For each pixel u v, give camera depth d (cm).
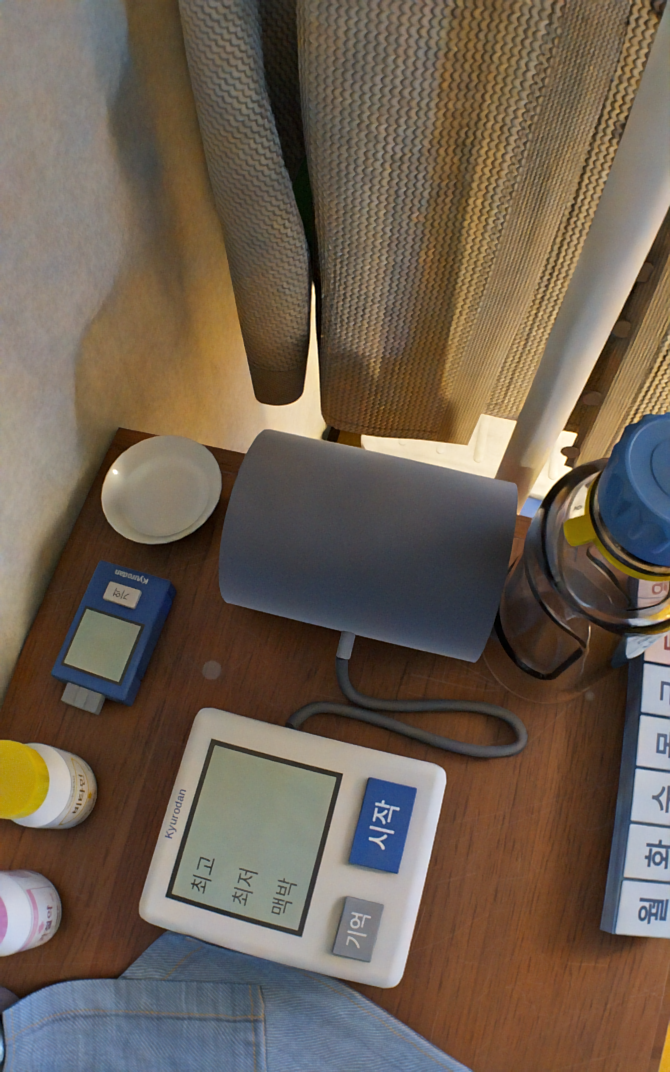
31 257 32.2
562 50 27.2
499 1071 31.0
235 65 30.3
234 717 35.2
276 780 33.6
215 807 32.9
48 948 33.2
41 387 36.9
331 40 28.1
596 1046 31.5
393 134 32.8
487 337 47.9
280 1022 31.8
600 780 38.1
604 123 33.3
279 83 34.3
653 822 34.7
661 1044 32.9
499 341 48.0
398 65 28.9
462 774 38.2
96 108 33.0
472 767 38.4
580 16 25.2
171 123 42.2
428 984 33.2
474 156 34.6
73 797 33.3
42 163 30.3
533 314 48.6
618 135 33.6
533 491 125.0
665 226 36.2
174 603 42.2
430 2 25.6
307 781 33.6
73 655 38.5
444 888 35.5
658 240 37.3
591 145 34.8
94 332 41.3
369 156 34.3
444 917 34.8
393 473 35.3
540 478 126.6
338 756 34.3
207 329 61.2
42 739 38.3
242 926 30.4
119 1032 31.0
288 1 29.2
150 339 49.9
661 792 35.4
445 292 44.6
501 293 43.7
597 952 33.9
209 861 31.7
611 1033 31.8
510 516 34.0
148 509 44.2
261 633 41.6
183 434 62.0
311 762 34.1
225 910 30.7
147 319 48.4
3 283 30.6
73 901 34.4
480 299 44.7
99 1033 30.8
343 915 30.5
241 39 29.1
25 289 32.6
